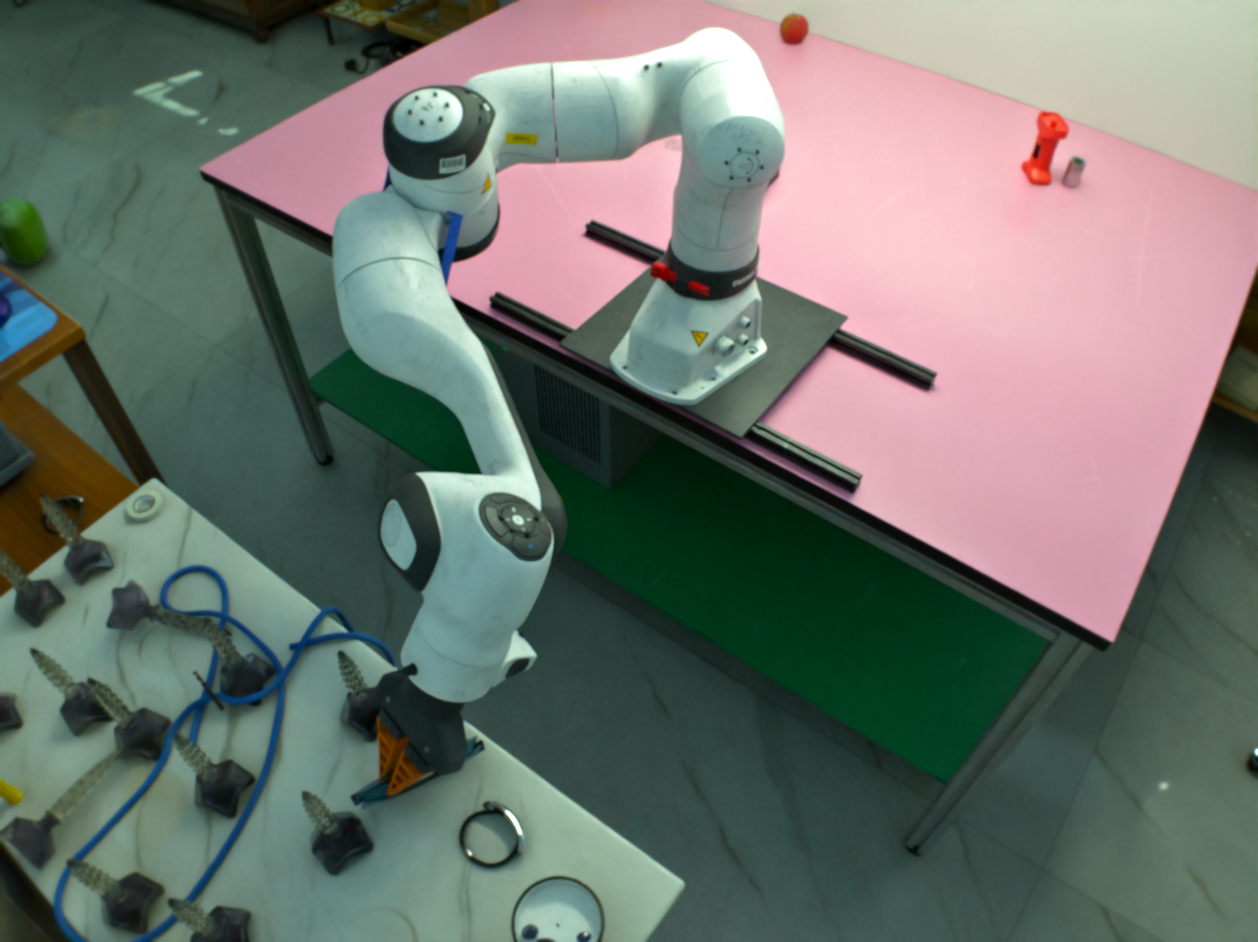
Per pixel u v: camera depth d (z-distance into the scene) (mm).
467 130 884
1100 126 1708
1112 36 1587
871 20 1858
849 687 1598
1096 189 1575
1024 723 1192
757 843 1651
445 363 902
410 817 923
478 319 1360
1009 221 1502
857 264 1417
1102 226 1500
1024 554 1064
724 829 1668
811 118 1712
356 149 1638
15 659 1031
